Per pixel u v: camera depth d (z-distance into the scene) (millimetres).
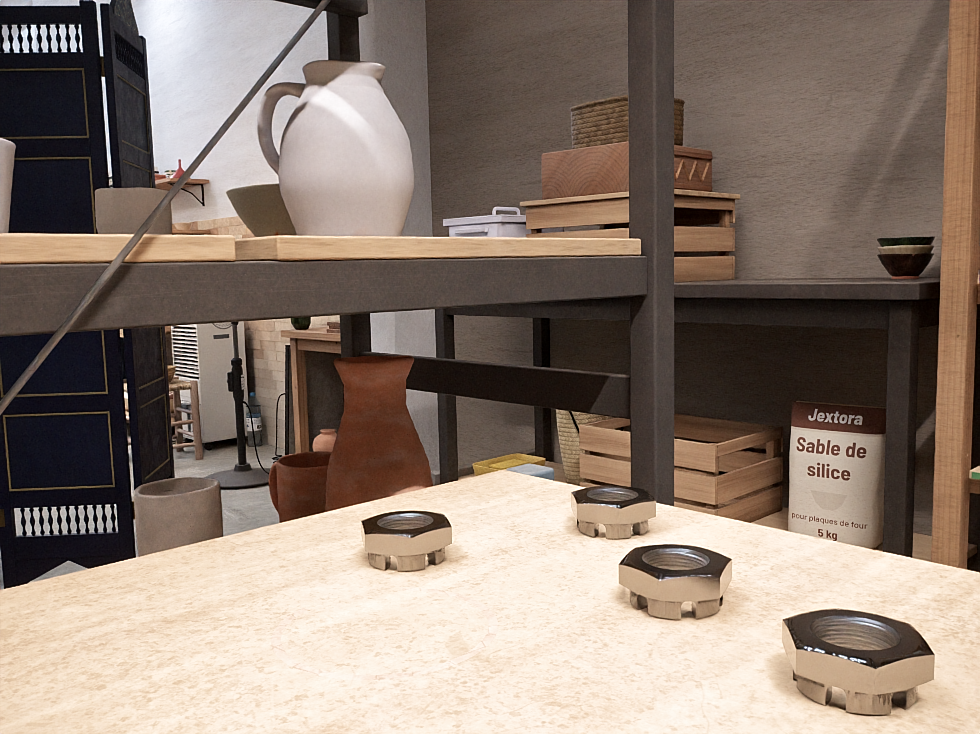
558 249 694
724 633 315
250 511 3853
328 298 551
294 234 922
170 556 417
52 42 7479
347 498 731
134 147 2859
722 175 2315
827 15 2072
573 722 256
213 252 497
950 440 1483
